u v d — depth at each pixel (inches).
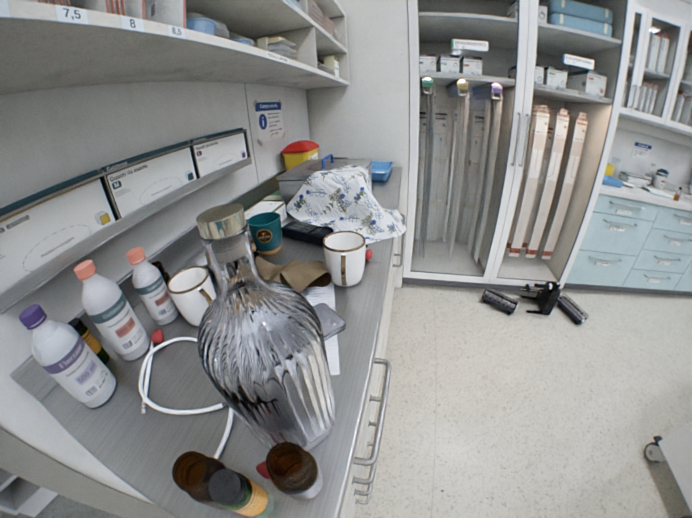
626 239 52.59
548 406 39.23
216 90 26.80
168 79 18.89
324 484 8.90
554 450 31.78
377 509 29.36
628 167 59.52
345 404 12.44
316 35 32.58
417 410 43.99
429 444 37.87
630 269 56.27
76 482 11.32
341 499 8.36
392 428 41.37
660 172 52.30
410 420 42.37
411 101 49.72
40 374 10.56
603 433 31.23
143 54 11.03
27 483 20.36
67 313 13.35
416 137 53.75
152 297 16.10
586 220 51.61
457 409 42.95
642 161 56.57
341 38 44.01
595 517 20.71
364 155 58.89
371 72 48.21
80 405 10.77
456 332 60.01
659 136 49.09
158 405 11.76
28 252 9.20
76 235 12.23
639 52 33.91
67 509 22.13
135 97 16.76
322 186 31.76
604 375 41.28
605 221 51.58
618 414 33.11
